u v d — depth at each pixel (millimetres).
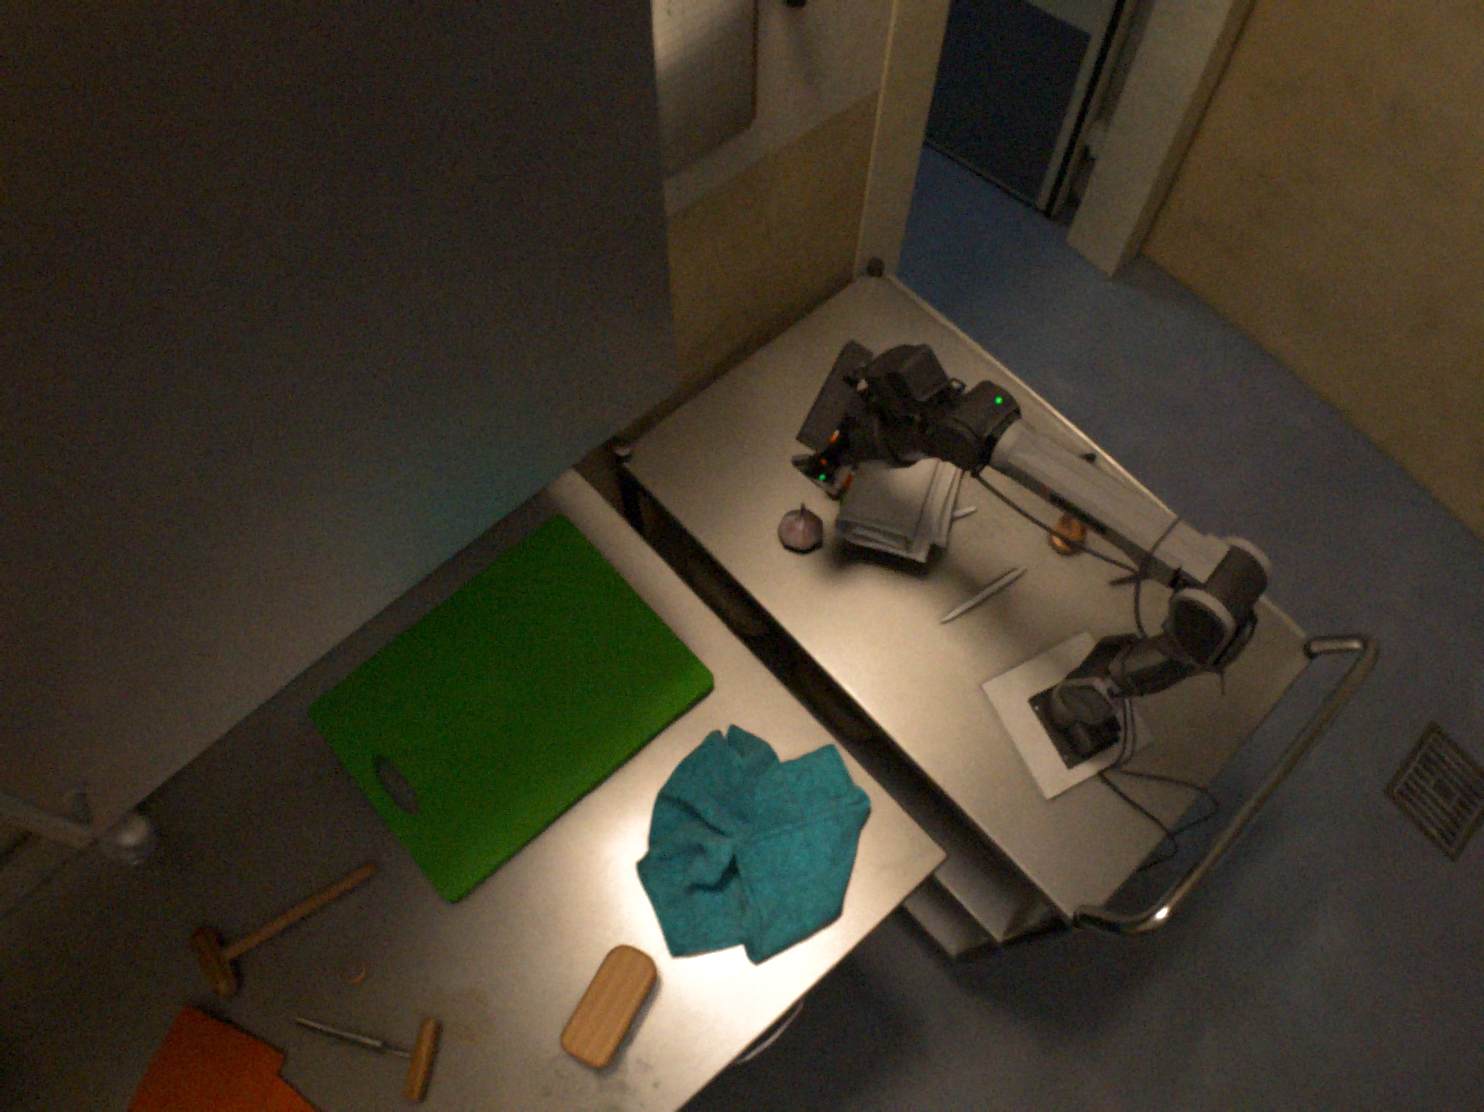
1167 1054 1849
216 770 1181
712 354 1458
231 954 1070
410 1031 1061
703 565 1636
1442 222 1914
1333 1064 1824
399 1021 1065
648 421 1468
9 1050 1028
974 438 950
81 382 433
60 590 510
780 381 1464
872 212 1468
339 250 496
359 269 515
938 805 1549
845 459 1124
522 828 1139
